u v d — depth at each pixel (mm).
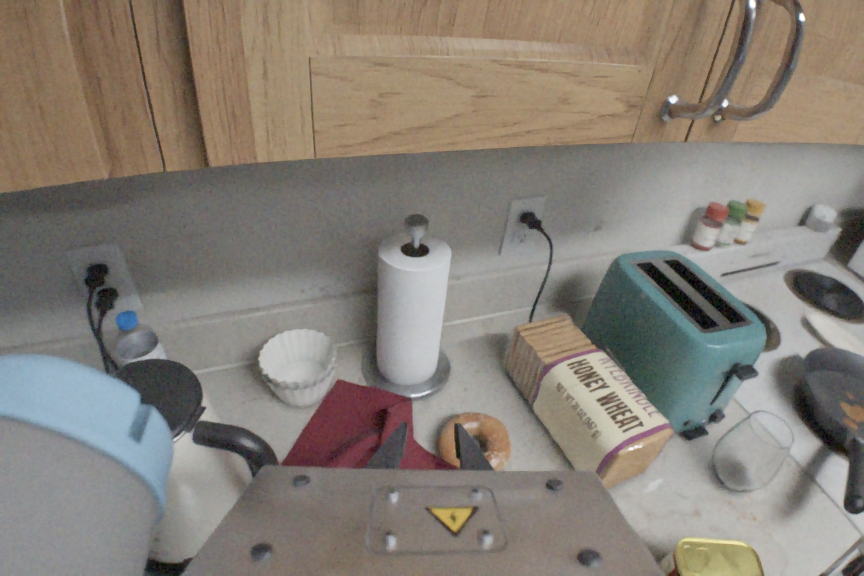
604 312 757
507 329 863
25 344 594
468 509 144
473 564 118
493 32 263
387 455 218
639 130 337
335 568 115
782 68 296
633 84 310
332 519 137
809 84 375
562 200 806
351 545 125
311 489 154
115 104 224
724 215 903
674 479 630
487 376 764
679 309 639
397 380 713
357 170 634
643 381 680
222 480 456
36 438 86
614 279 730
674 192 901
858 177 1157
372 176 648
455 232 763
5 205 486
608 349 753
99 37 203
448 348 809
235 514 137
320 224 664
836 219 1215
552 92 292
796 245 1102
